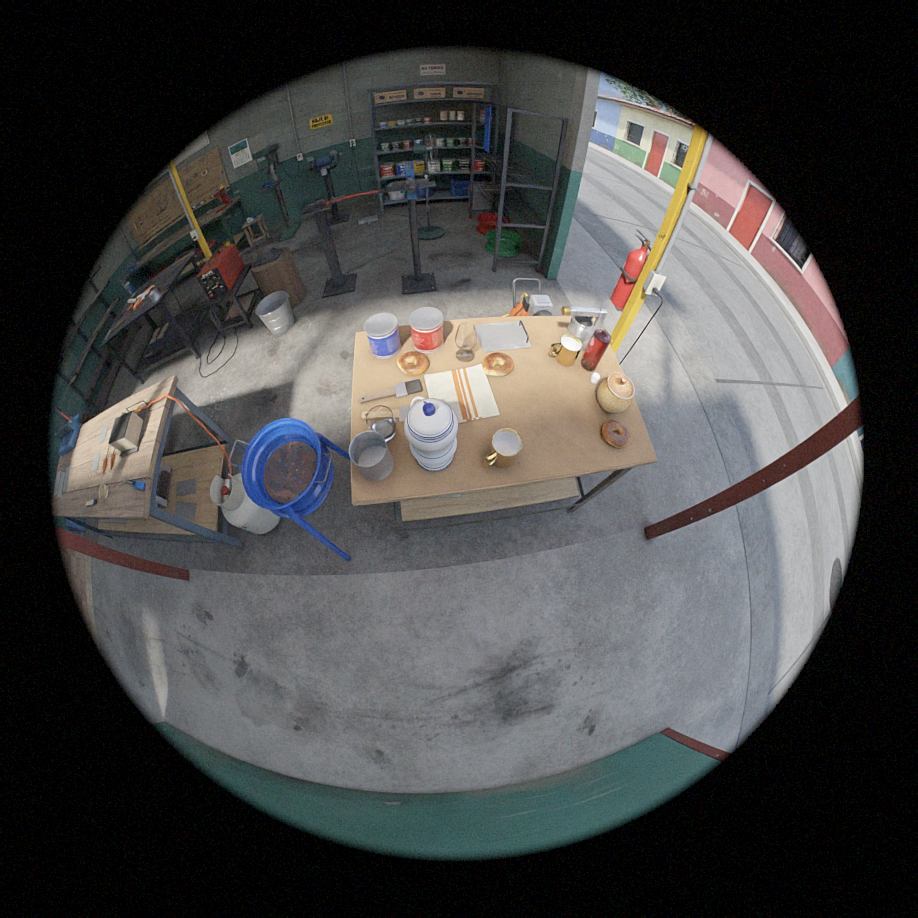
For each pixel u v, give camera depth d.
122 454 0.858
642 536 1.626
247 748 0.970
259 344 2.213
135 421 0.864
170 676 1.089
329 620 1.445
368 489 0.888
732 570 1.482
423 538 1.641
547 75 0.884
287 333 2.244
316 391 2.003
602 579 1.538
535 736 1.165
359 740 1.140
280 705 1.185
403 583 1.544
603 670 1.318
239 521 1.332
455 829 0.602
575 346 1.045
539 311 1.689
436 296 2.368
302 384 2.029
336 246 2.801
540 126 1.477
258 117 1.343
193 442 1.854
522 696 1.285
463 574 1.567
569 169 1.469
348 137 2.186
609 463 0.922
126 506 0.774
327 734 1.136
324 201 1.636
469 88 1.555
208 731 0.952
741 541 1.560
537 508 1.705
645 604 1.460
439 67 1.315
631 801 0.506
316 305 2.369
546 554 1.605
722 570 1.492
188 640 1.263
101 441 0.900
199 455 1.555
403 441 0.947
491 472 0.910
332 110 1.698
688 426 1.928
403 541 1.632
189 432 1.889
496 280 2.469
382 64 1.149
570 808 0.631
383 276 2.501
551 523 1.672
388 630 1.440
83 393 1.722
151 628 1.225
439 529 1.660
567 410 0.994
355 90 1.482
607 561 1.578
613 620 1.438
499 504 1.496
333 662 1.346
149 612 1.279
